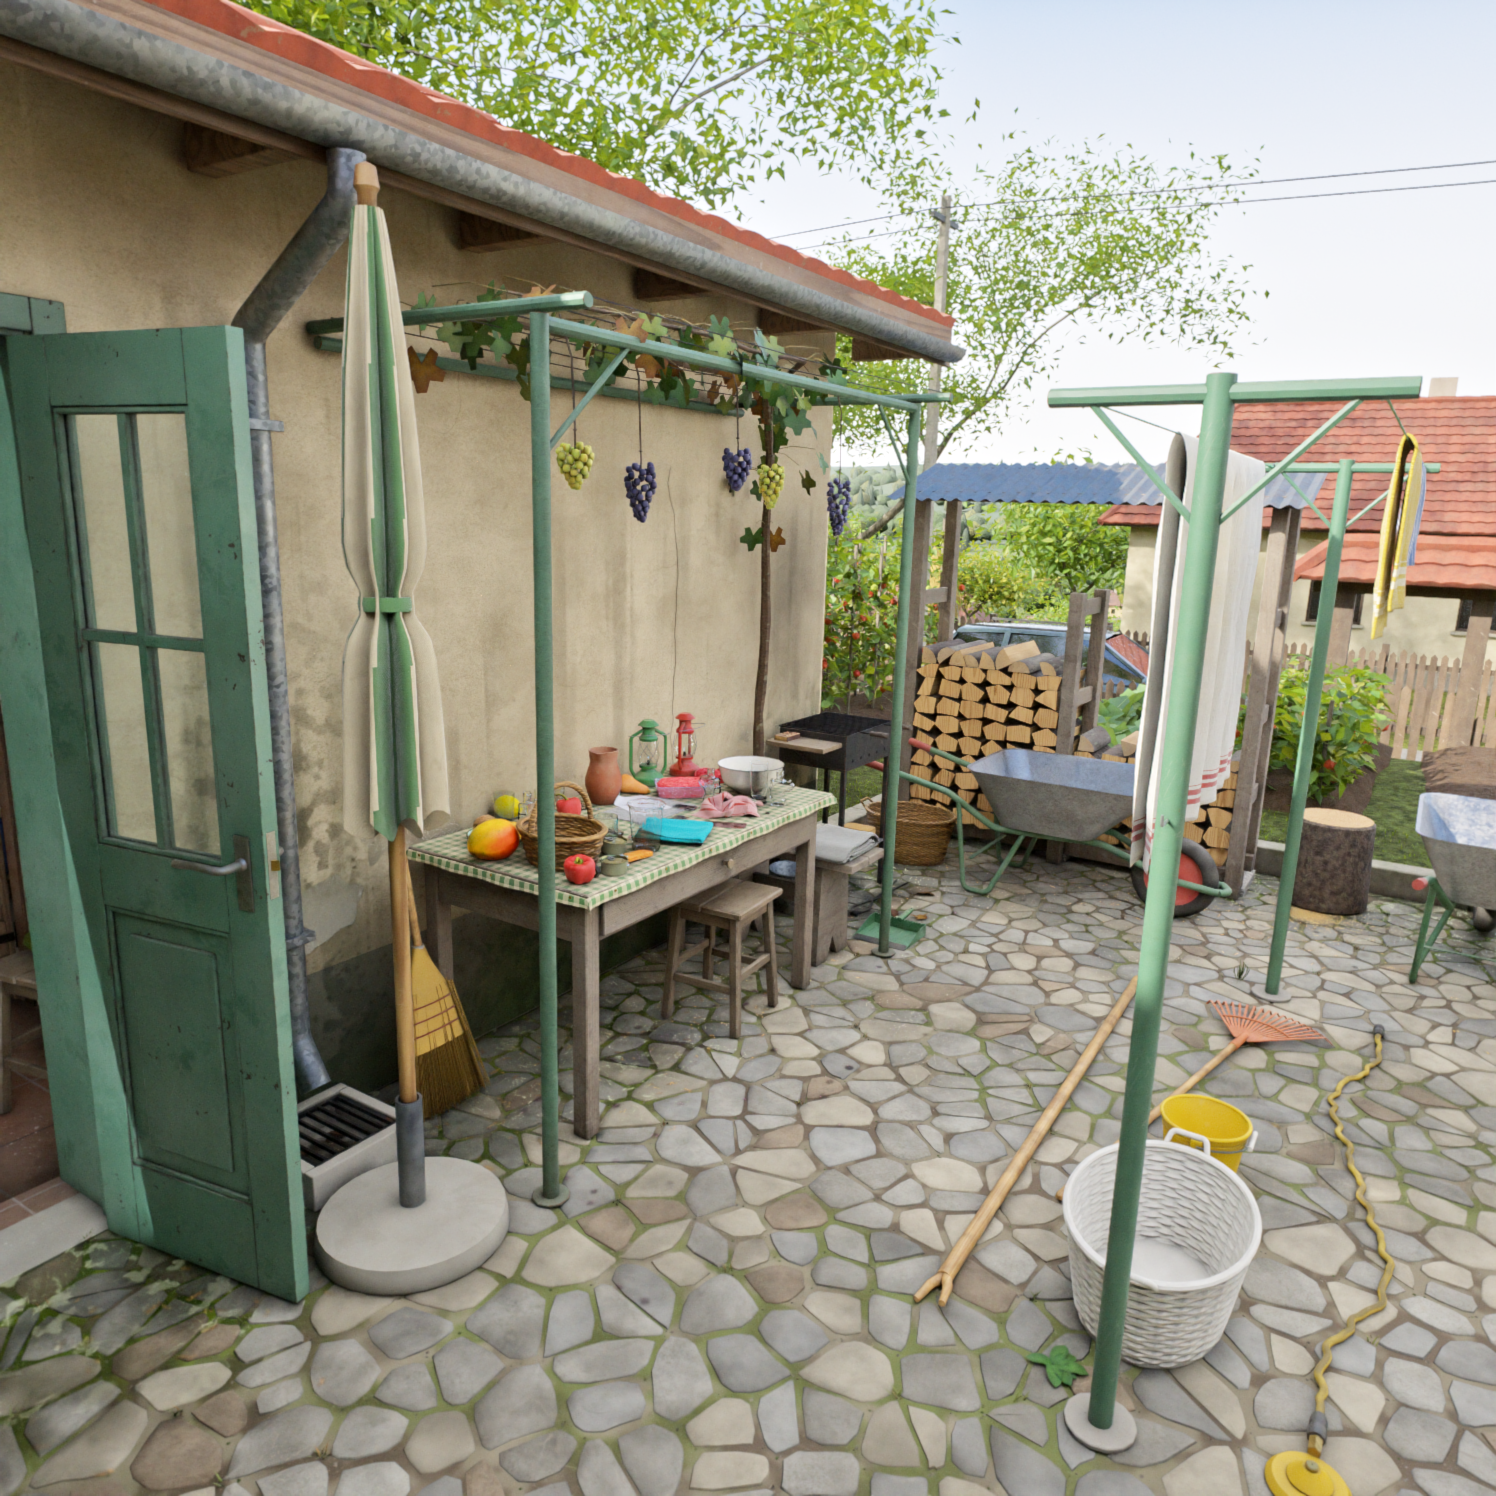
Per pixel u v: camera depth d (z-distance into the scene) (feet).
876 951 14.436
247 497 6.635
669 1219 8.912
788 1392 7.191
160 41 6.103
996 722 18.531
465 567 10.747
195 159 7.818
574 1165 9.624
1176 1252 8.622
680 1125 10.273
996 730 18.555
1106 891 17.183
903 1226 8.908
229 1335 7.533
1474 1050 12.260
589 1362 7.387
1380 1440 6.967
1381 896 17.257
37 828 8.326
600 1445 6.739
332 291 9.094
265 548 8.529
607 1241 8.617
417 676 7.731
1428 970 14.427
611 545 12.564
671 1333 7.695
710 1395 7.165
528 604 11.559
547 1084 8.846
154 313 7.908
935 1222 8.977
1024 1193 9.414
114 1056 8.068
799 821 12.465
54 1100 8.991
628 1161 9.690
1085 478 17.740
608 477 12.354
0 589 7.999
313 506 9.227
